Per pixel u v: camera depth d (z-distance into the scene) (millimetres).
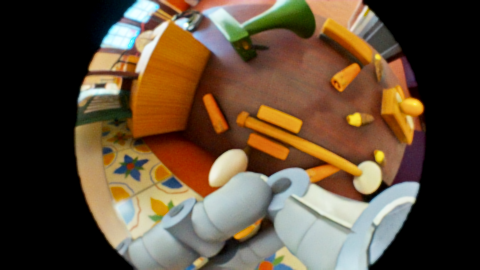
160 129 150
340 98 131
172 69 120
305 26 80
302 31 94
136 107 89
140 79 77
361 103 118
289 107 160
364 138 125
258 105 172
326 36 99
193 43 122
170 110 157
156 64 88
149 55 68
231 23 95
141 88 85
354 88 117
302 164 168
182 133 228
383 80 77
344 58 110
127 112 86
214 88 188
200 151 212
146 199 61
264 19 84
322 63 128
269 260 52
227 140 197
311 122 154
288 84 153
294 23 82
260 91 167
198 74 180
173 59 110
